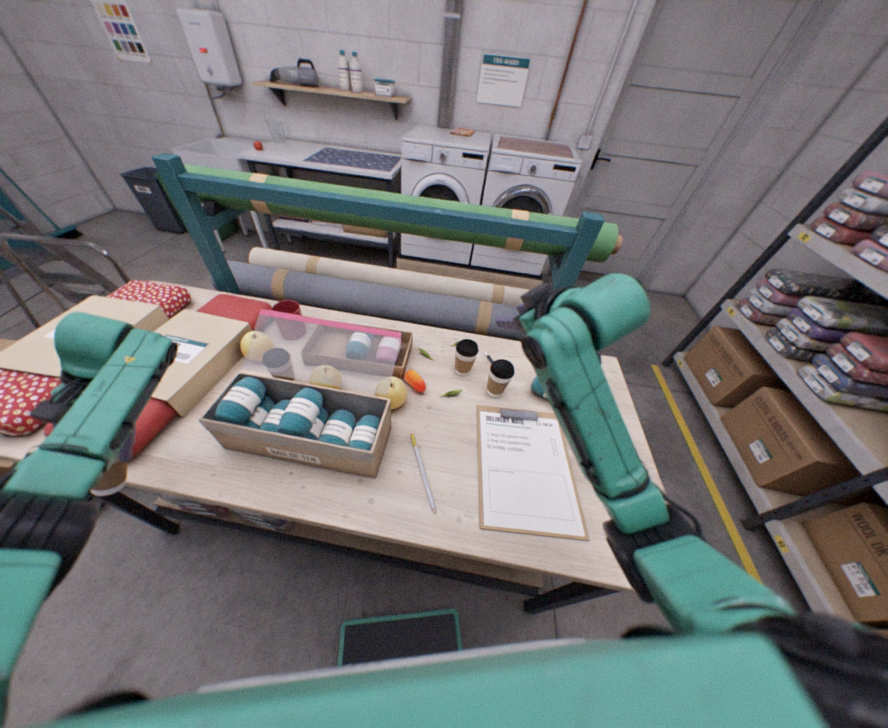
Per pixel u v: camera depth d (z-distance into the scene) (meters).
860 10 1.759
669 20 2.033
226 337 0.845
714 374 1.923
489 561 0.602
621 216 2.904
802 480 1.440
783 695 0.094
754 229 2.475
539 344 0.303
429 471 0.700
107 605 1.175
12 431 0.654
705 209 2.571
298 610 1.207
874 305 1.558
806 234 1.518
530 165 2.037
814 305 1.440
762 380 1.708
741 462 1.639
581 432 0.322
